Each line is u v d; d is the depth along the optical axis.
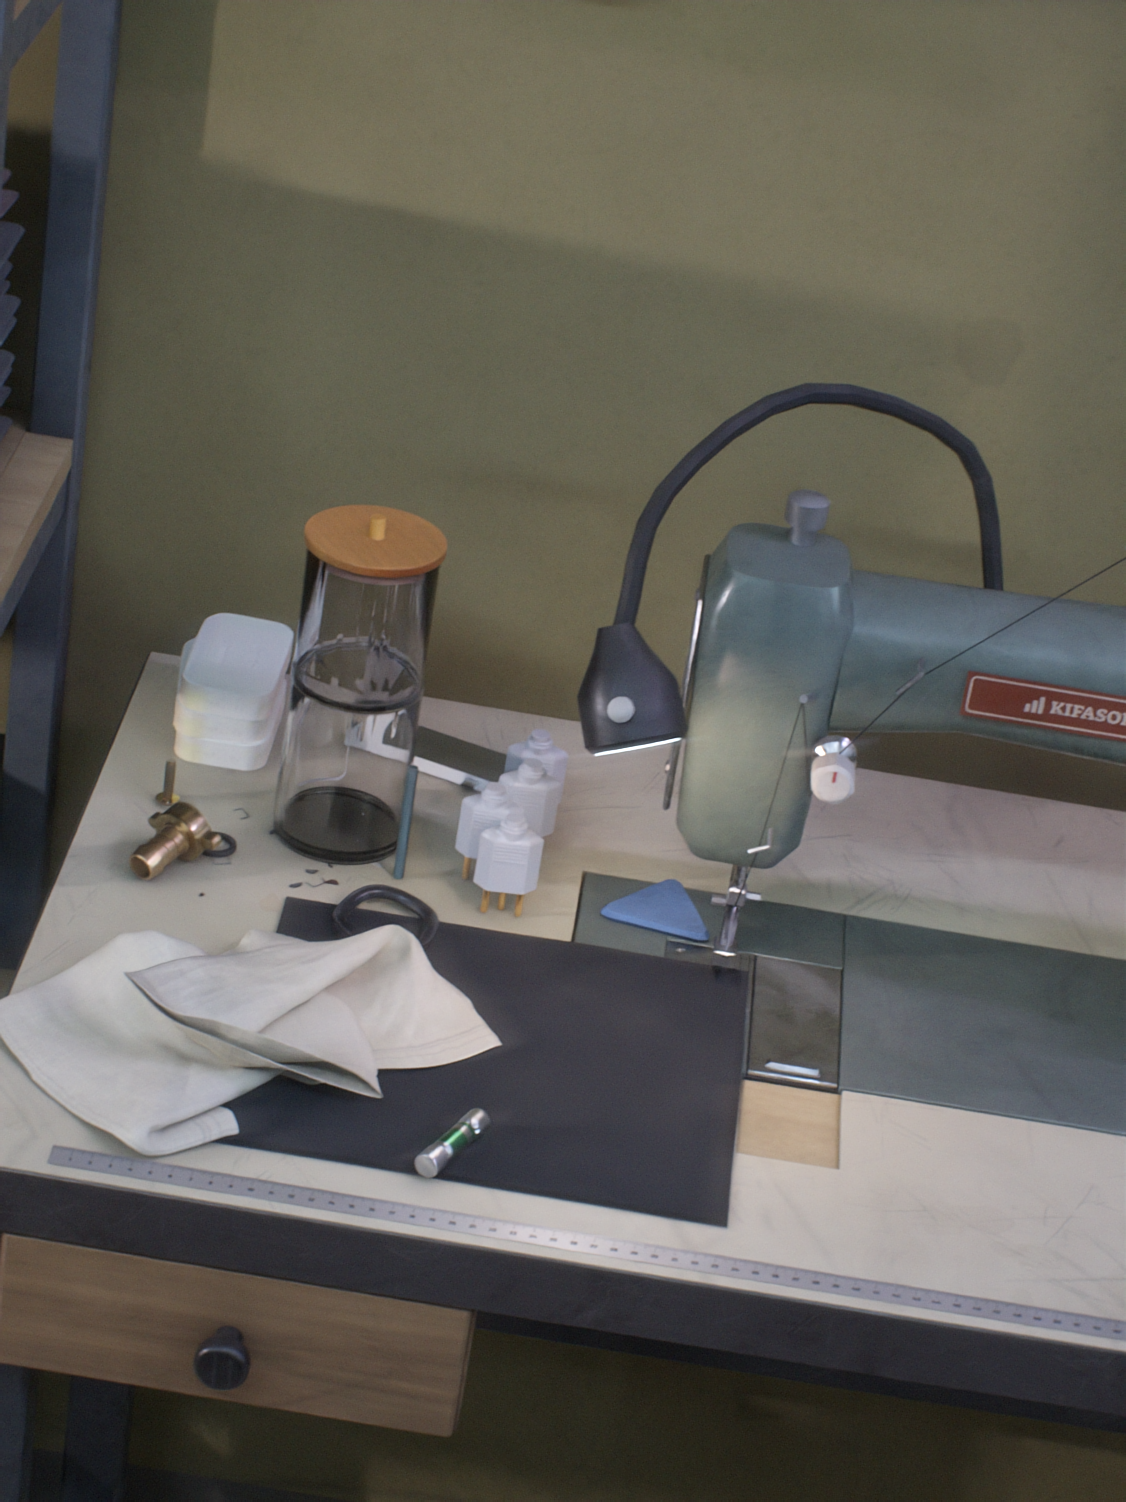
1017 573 2.202
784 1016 1.977
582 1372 2.517
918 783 2.234
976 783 2.273
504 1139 1.836
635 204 2.109
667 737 1.811
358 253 2.137
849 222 2.104
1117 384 2.138
